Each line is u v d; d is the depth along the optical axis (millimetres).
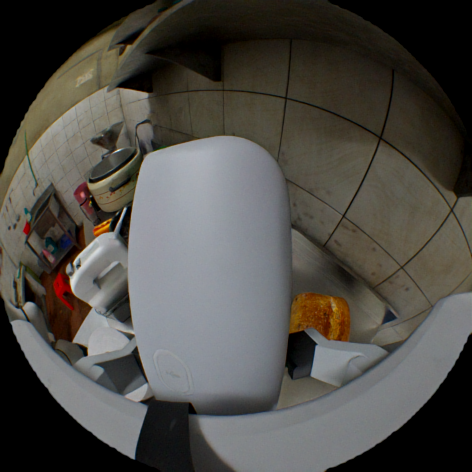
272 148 370
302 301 354
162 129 731
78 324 844
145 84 481
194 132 552
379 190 231
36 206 708
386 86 89
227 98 348
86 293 234
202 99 407
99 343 136
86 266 218
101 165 551
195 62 223
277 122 311
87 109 768
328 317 293
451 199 84
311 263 470
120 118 1246
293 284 448
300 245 465
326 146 268
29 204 560
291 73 200
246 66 240
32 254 767
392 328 326
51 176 814
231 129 420
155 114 677
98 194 481
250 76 258
